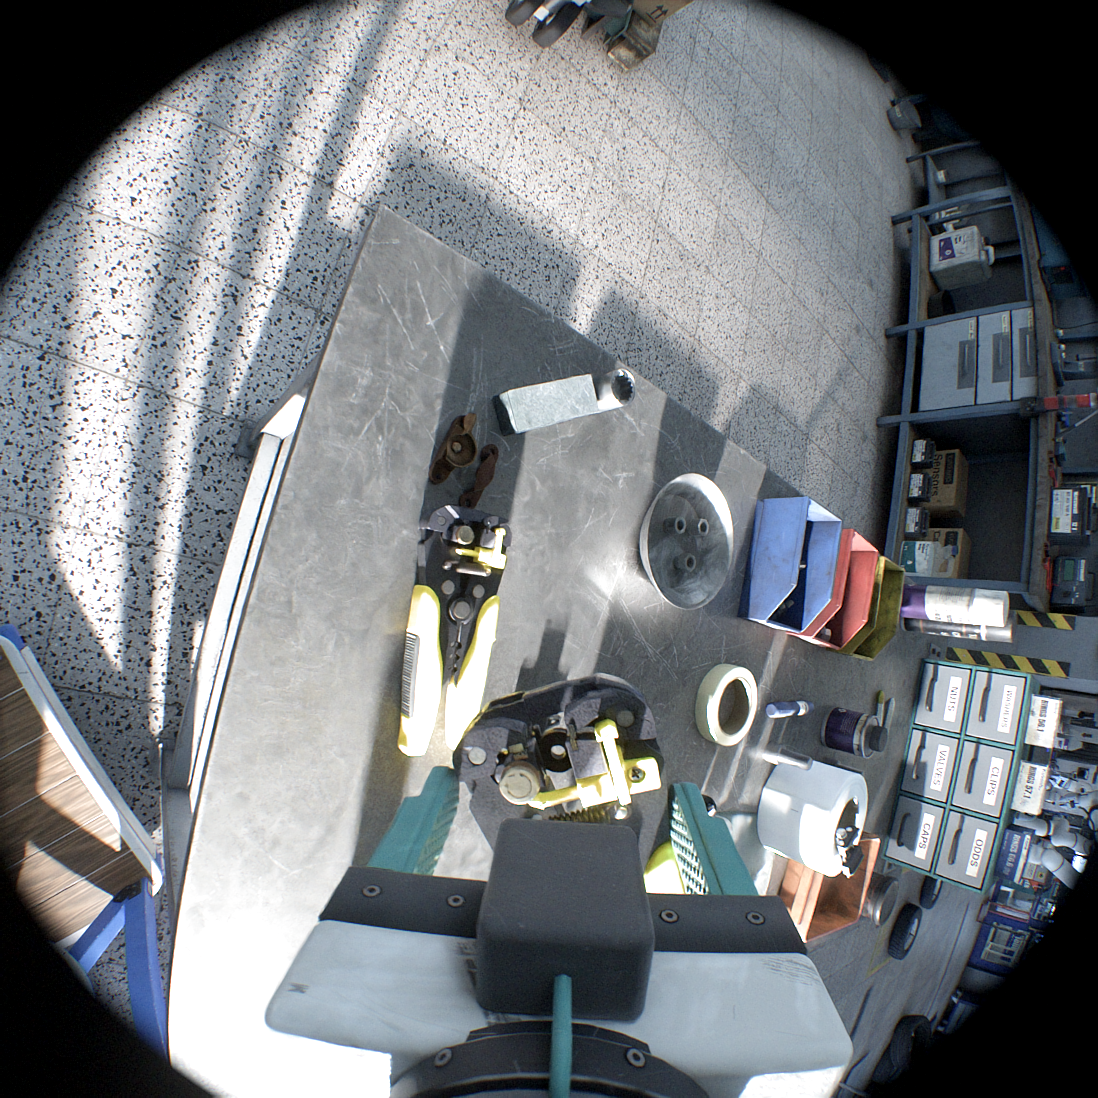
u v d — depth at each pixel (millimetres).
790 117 2322
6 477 824
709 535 633
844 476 2701
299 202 1096
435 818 177
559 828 118
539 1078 72
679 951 109
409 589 431
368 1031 85
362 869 130
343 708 404
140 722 983
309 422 377
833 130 2612
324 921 111
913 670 1165
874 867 1127
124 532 954
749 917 118
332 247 1150
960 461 2827
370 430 405
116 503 943
